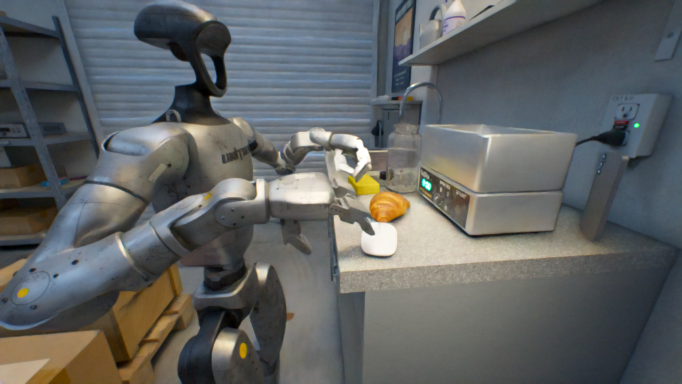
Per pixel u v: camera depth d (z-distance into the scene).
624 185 0.529
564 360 0.505
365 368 0.446
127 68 2.099
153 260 0.265
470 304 0.430
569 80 0.637
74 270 0.238
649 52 0.484
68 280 0.233
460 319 0.438
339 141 0.619
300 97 2.316
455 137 0.503
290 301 1.525
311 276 1.751
